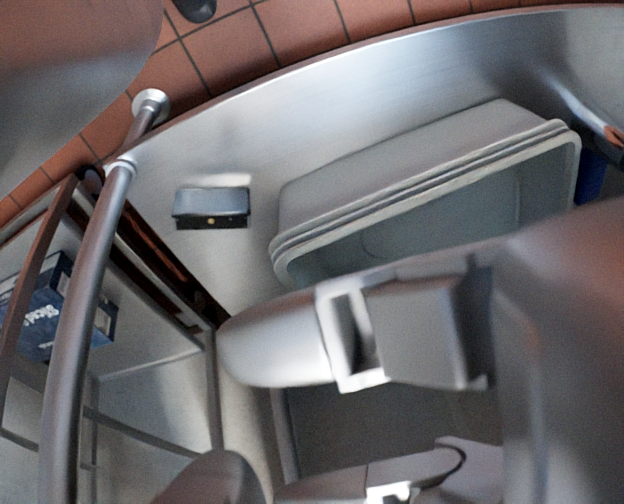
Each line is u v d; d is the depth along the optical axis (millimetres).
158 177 509
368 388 814
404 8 596
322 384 861
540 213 559
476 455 78
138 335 881
